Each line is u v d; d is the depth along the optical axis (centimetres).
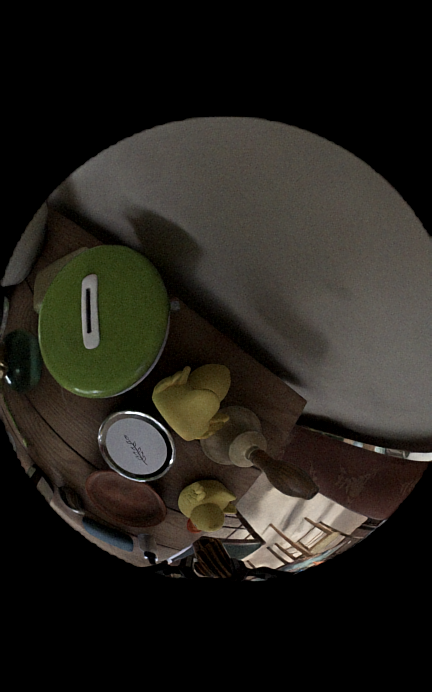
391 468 17.4
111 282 10.6
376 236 6.3
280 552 113.2
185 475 23.1
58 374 9.3
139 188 11.8
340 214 6.8
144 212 15.1
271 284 15.8
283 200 8.2
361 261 8.4
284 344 23.7
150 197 12.7
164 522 21.0
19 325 15.9
